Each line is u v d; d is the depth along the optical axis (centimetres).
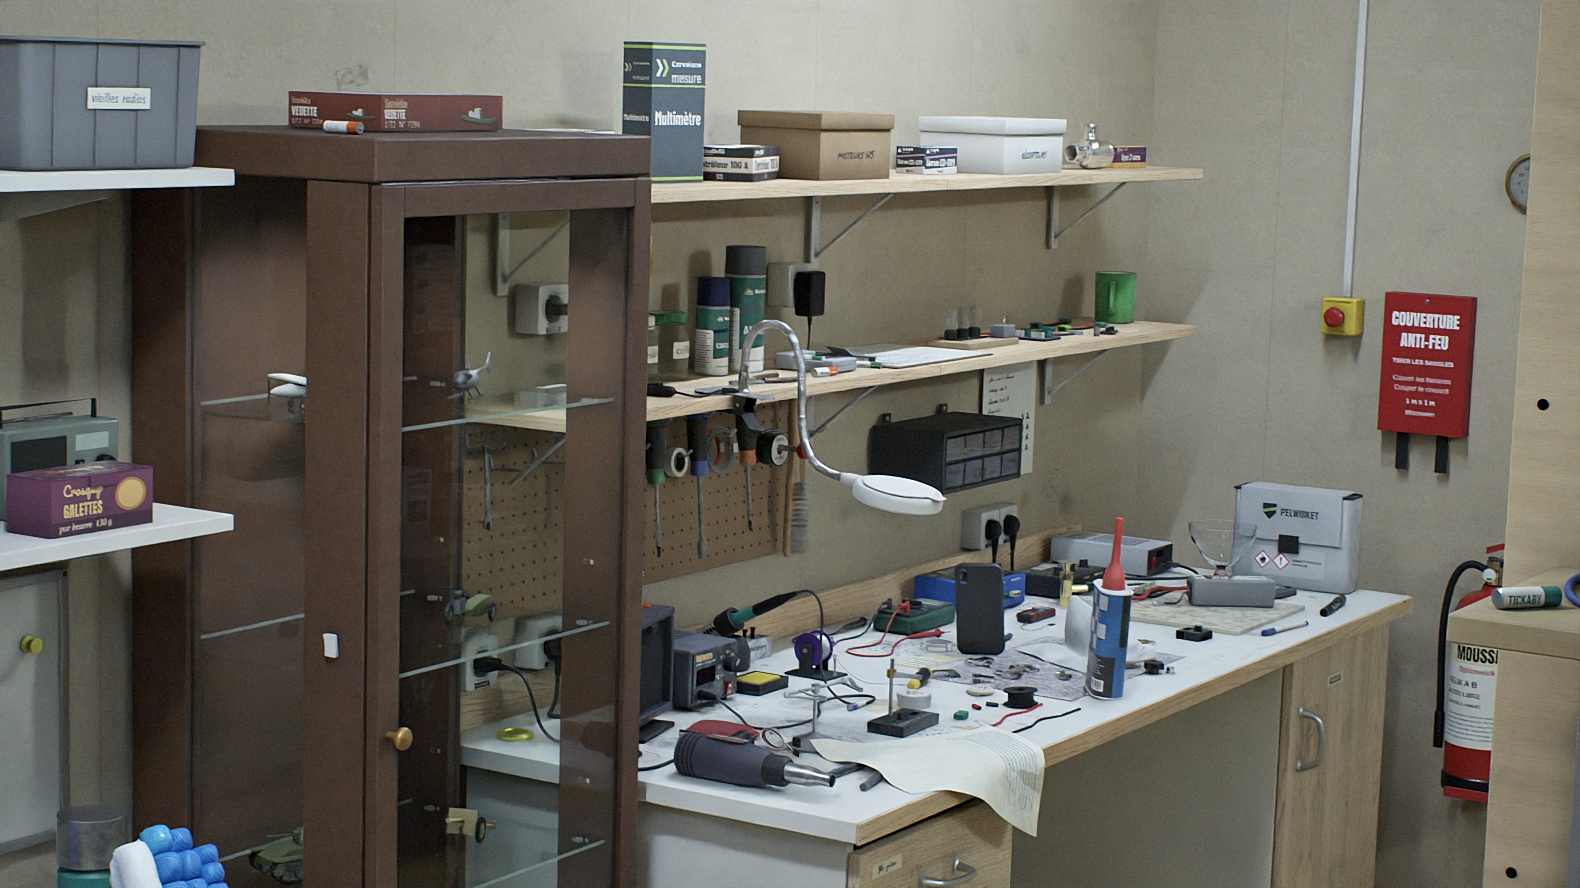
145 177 300.3
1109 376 565.3
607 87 411.8
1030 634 473.5
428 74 377.3
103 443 318.5
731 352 431.5
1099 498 567.0
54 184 289.5
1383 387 545.7
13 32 315.8
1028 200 528.0
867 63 473.5
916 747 384.2
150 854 278.7
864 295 480.3
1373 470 552.9
